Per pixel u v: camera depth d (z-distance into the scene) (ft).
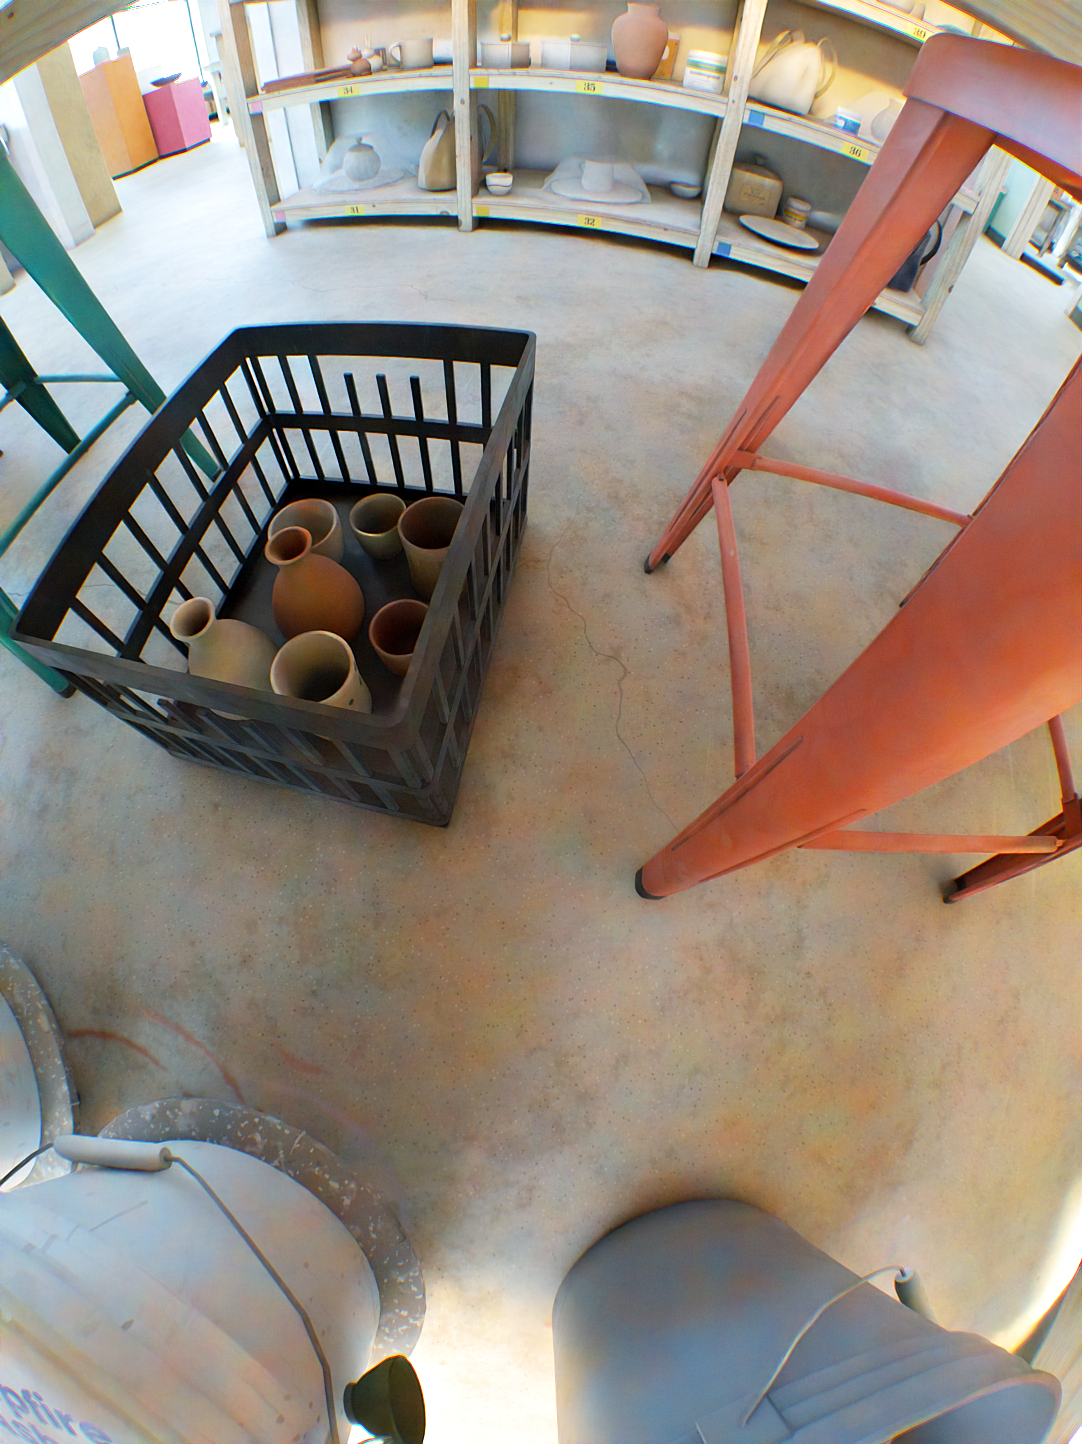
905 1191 1.167
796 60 1.760
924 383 3.051
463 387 2.654
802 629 2.073
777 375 1.084
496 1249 1.178
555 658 1.992
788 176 3.313
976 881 1.526
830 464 2.516
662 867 1.475
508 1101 1.394
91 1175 0.685
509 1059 1.449
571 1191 1.268
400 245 3.587
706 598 2.117
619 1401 0.494
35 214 0.921
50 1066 1.084
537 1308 1.076
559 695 1.933
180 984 1.487
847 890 1.651
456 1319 1.050
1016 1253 0.907
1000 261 6.144
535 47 2.709
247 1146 1.069
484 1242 1.188
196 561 2.170
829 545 2.270
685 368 2.806
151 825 1.701
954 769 0.675
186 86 6.552
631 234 3.440
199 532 1.691
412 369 2.732
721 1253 0.893
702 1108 1.374
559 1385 0.681
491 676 1.958
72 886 1.588
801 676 1.984
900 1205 1.144
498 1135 1.347
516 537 2.058
